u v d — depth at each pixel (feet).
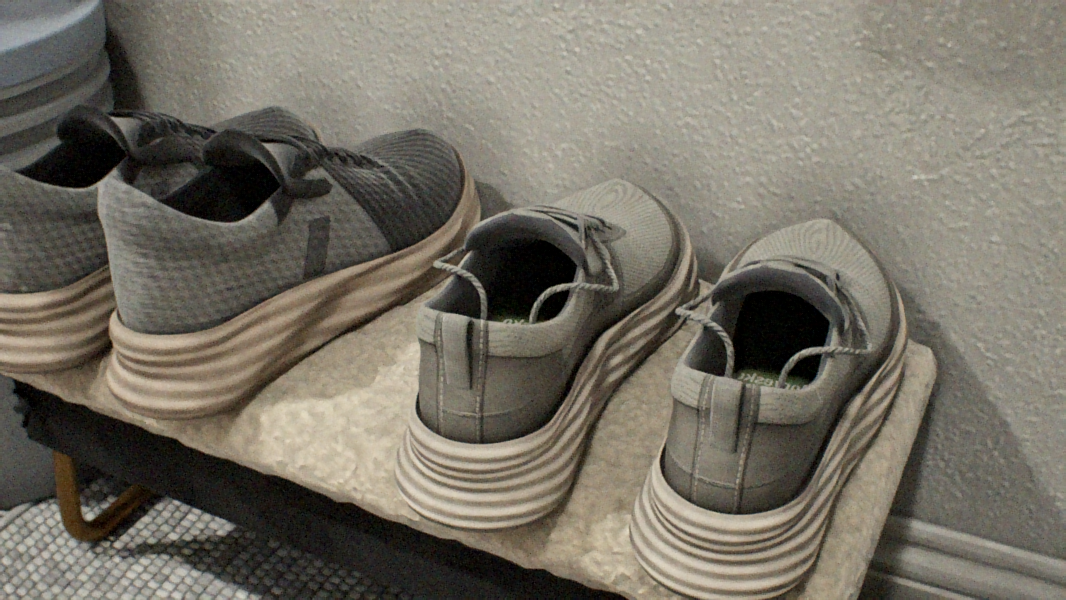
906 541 2.796
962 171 2.370
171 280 2.058
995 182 2.349
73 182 2.491
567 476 1.970
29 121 2.659
